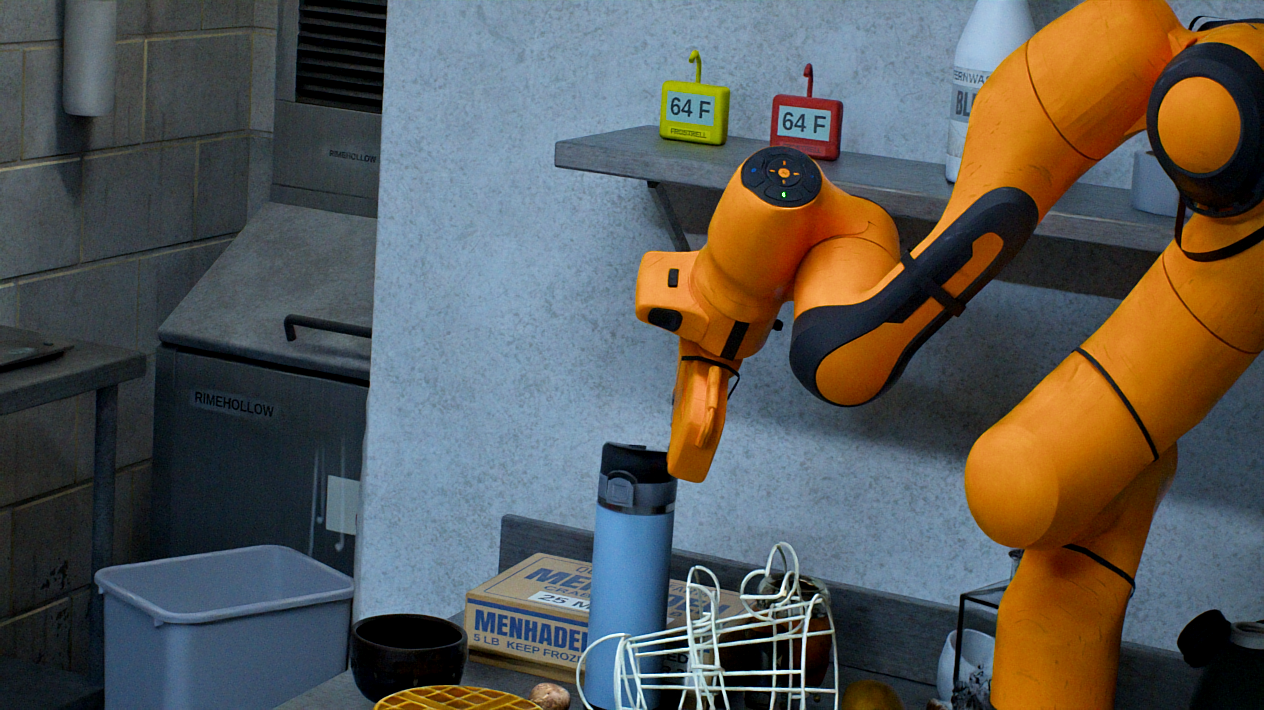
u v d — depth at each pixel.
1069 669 2.202
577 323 2.942
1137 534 2.231
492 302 2.986
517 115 2.942
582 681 2.699
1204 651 2.466
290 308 4.758
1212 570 2.667
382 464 3.075
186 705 4.211
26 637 5.163
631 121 2.883
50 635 5.237
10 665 4.652
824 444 2.832
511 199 2.959
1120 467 2.136
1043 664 2.205
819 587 2.681
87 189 5.169
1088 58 2.091
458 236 2.994
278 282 4.830
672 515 2.555
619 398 2.931
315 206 5.036
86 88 4.986
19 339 4.448
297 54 5.015
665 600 2.566
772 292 2.285
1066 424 2.131
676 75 2.853
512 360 2.984
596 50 2.891
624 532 2.531
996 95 2.148
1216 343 2.086
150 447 5.489
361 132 4.972
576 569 2.852
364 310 4.722
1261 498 2.636
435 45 2.976
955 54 2.716
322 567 4.489
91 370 4.378
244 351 4.690
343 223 4.958
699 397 2.332
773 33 2.799
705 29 2.832
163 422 4.788
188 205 5.510
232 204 5.666
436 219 3.003
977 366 2.747
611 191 2.904
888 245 2.276
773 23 2.798
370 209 4.984
